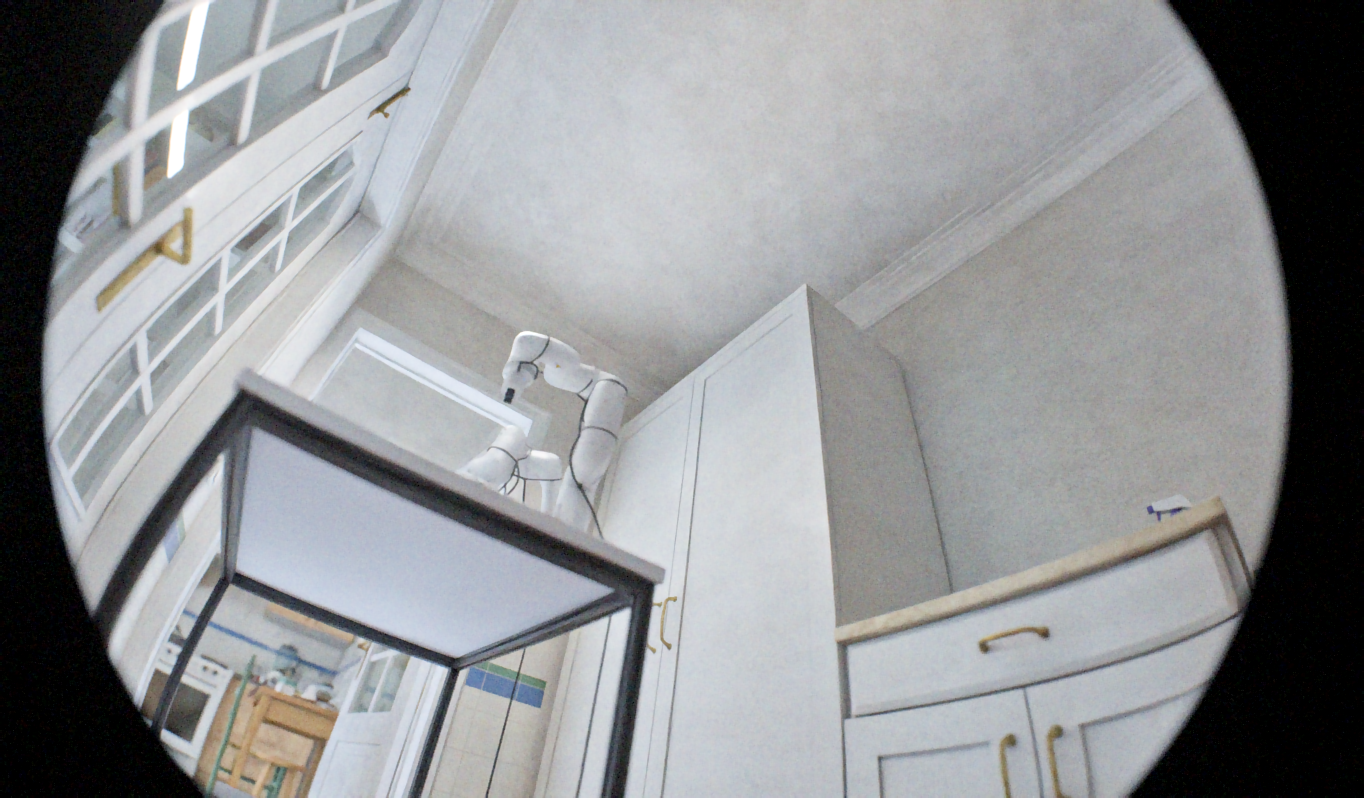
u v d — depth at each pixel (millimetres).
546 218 2491
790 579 1378
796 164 2167
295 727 2426
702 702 1394
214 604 1247
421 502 780
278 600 1351
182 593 1457
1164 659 658
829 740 1040
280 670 3897
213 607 1242
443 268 2716
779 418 1775
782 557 1443
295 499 914
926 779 857
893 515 1588
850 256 2438
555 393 2817
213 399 1290
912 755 902
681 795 1270
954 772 827
